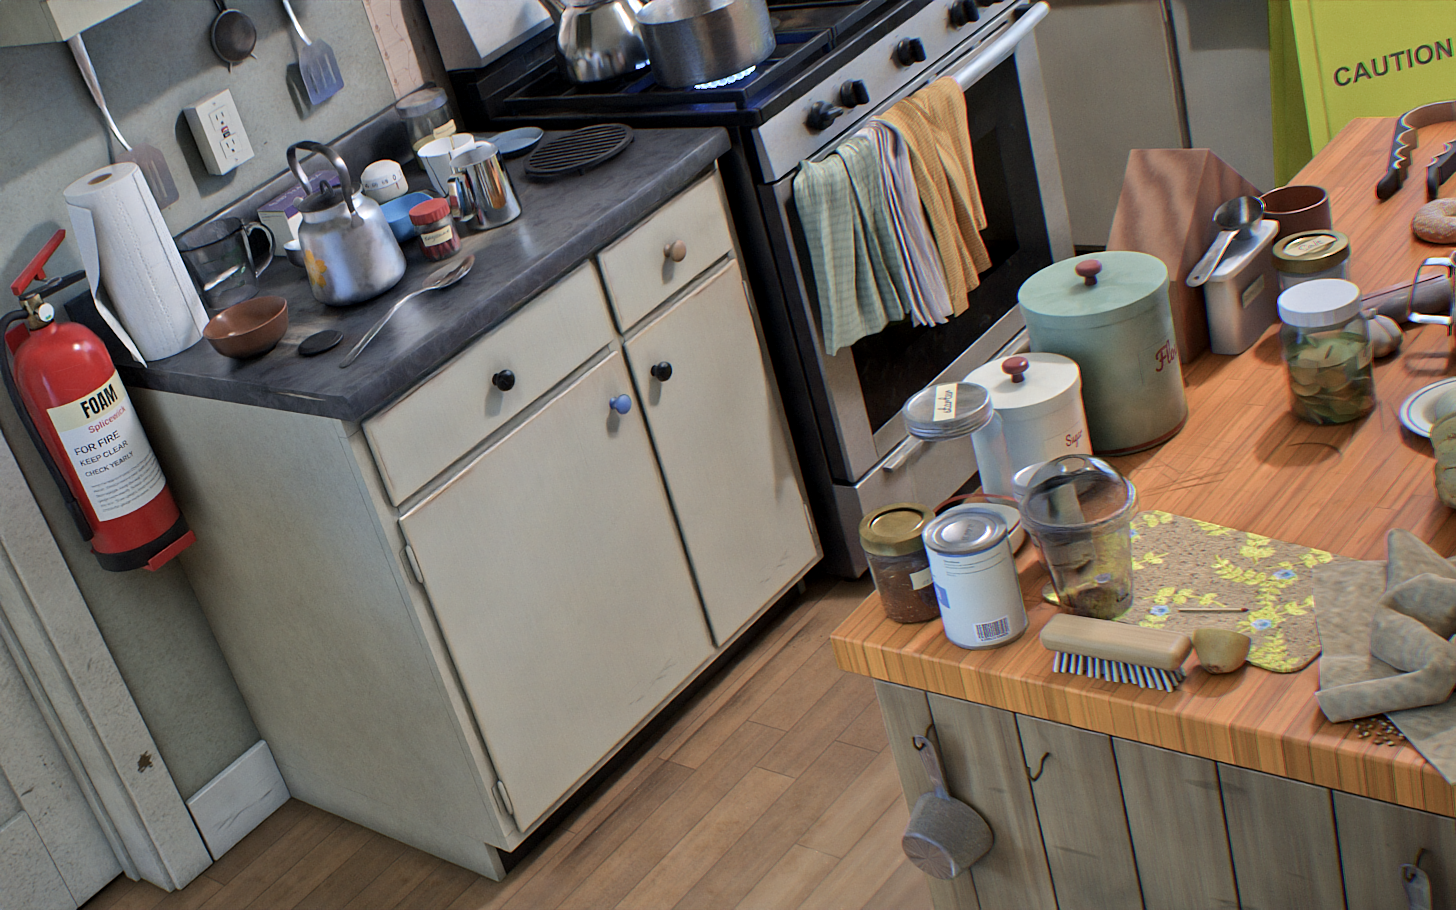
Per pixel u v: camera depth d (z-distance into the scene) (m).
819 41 2.933
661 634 2.955
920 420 1.782
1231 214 2.028
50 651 2.940
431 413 2.566
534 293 2.676
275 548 2.810
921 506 1.786
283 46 3.067
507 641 2.728
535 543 2.737
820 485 3.163
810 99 2.895
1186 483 1.847
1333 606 1.605
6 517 2.836
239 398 2.635
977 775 1.788
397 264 2.703
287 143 3.100
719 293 2.928
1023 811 1.770
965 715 1.753
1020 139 3.283
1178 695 1.584
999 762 1.756
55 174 2.825
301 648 2.935
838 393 3.039
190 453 2.836
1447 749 1.423
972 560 1.680
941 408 1.788
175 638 3.095
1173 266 1.995
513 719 2.760
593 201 2.758
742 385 2.998
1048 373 1.858
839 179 2.842
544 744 2.812
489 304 2.573
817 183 2.834
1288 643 1.588
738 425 3.006
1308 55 2.870
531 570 2.740
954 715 1.764
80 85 2.832
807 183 2.840
